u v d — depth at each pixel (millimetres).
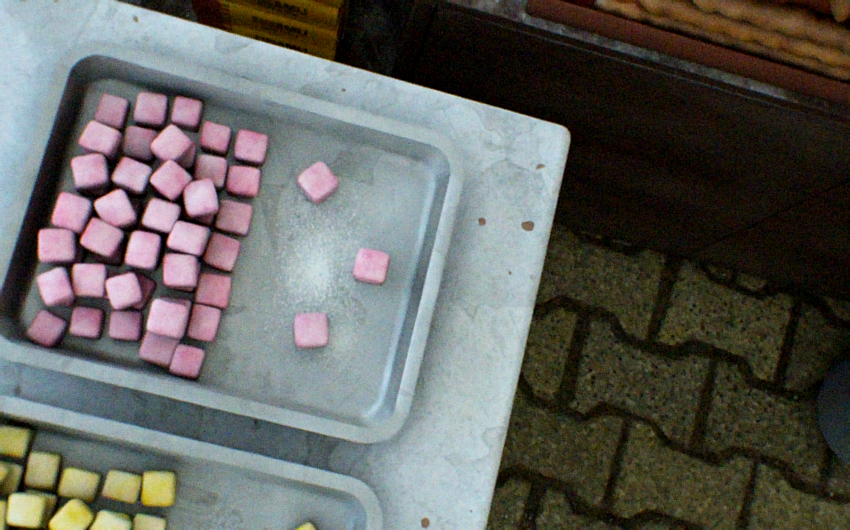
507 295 970
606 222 1686
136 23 954
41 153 885
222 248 910
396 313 950
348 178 961
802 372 1793
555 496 1697
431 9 1072
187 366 893
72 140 925
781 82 1074
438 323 956
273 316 932
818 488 1772
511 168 989
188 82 920
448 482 937
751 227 1537
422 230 963
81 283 867
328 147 962
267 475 884
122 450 894
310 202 952
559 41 1076
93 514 847
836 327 1818
